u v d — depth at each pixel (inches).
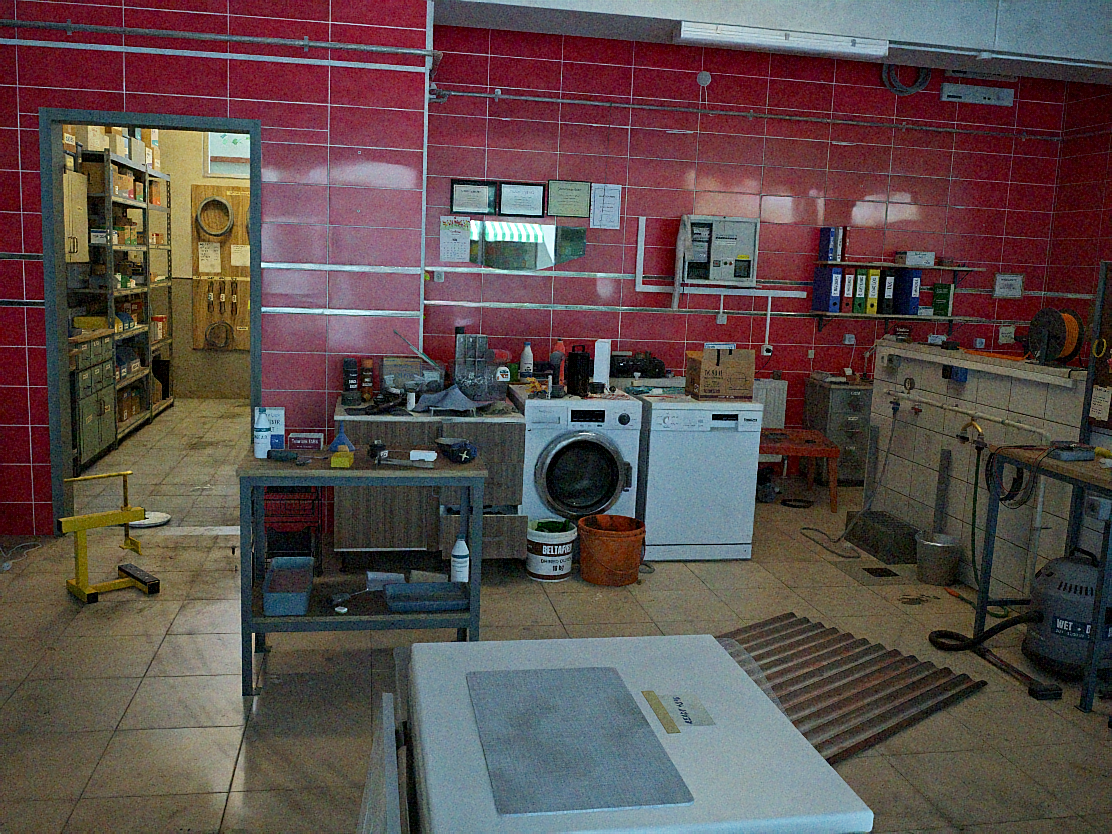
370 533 181.86
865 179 280.34
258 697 130.79
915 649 157.13
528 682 60.46
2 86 184.63
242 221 385.32
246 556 128.05
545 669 62.51
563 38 259.10
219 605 164.25
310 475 127.37
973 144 284.52
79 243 265.70
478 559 133.73
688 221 262.08
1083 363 279.01
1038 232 292.78
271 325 200.65
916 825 106.10
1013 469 178.30
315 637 152.33
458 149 258.92
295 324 201.46
